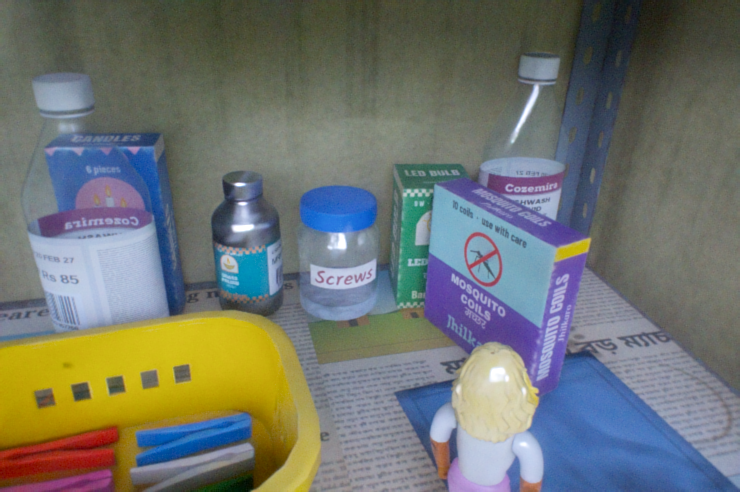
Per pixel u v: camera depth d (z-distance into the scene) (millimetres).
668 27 505
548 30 531
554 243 360
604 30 536
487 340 436
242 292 479
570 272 374
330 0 473
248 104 495
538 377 406
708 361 496
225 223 455
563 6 524
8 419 350
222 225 456
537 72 469
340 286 475
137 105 473
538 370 402
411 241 488
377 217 576
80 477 329
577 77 551
